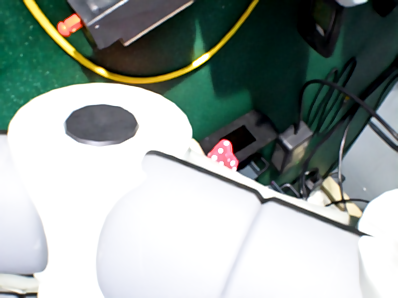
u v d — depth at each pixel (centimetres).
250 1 33.5
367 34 56.8
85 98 5.5
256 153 64.1
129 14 21.7
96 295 5.3
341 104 76.4
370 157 130.1
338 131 95.6
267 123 51.5
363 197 147.1
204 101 42.4
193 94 39.8
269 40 40.7
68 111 5.2
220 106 45.6
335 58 56.3
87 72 28.2
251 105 50.8
